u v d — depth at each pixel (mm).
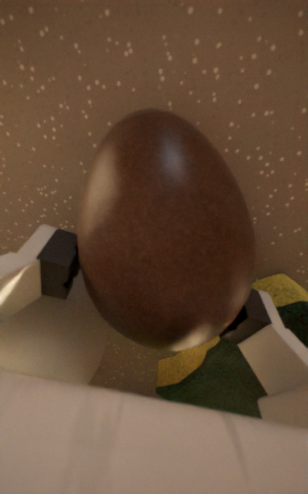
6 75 78
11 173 97
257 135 77
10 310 59
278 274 101
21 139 89
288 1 60
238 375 109
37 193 100
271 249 98
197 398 124
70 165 91
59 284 63
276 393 64
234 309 54
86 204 52
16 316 71
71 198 99
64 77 76
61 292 66
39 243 60
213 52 67
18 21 70
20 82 79
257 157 80
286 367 65
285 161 79
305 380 60
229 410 129
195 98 74
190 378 119
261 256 101
